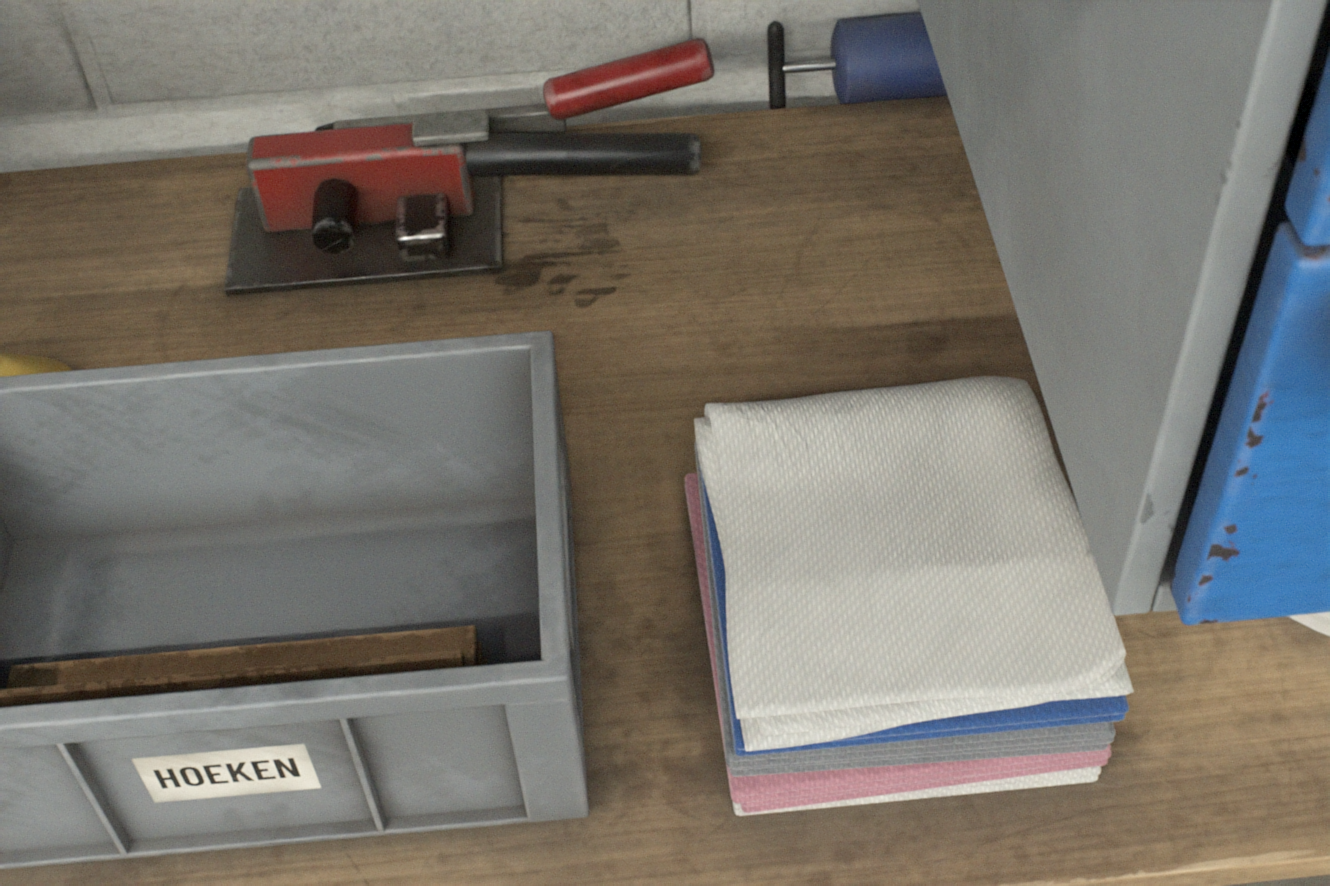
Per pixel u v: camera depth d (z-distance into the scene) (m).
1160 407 0.499
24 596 0.840
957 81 0.742
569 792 0.732
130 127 1.138
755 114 1.100
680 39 1.125
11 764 0.693
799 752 0.716
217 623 0.825
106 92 1.118
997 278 0.988
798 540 0.768
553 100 1.001
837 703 0.709
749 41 1.131
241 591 0.838
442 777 0.729
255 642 0.817
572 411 0.927
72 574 0.848
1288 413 0.471
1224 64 0.423
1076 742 0.728
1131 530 0.539
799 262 1.002
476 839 0.754
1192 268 0.461
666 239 1.020
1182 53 0.453
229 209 1.053
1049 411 0.631
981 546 0.762
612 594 0.843
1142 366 0.513
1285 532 0.513
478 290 0.995
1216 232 0.443
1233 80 0.418
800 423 0.799
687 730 0.788
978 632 0.731
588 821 0.758
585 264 1.007
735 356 0.952
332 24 1.093
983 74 0.691
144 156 1.157
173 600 0.835
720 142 1.081
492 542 0.853
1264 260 0.502
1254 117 0.414
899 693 0.711
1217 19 0.425
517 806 0.752
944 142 1.074
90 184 1.075
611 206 1.042
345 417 0.817
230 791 0.722
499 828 0.757
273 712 0.667
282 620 0.825
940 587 0.747
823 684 0.715
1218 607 0.540
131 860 0.752
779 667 0.722
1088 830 0.746
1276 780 0.760
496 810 0.751
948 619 0.736
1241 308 0.524
